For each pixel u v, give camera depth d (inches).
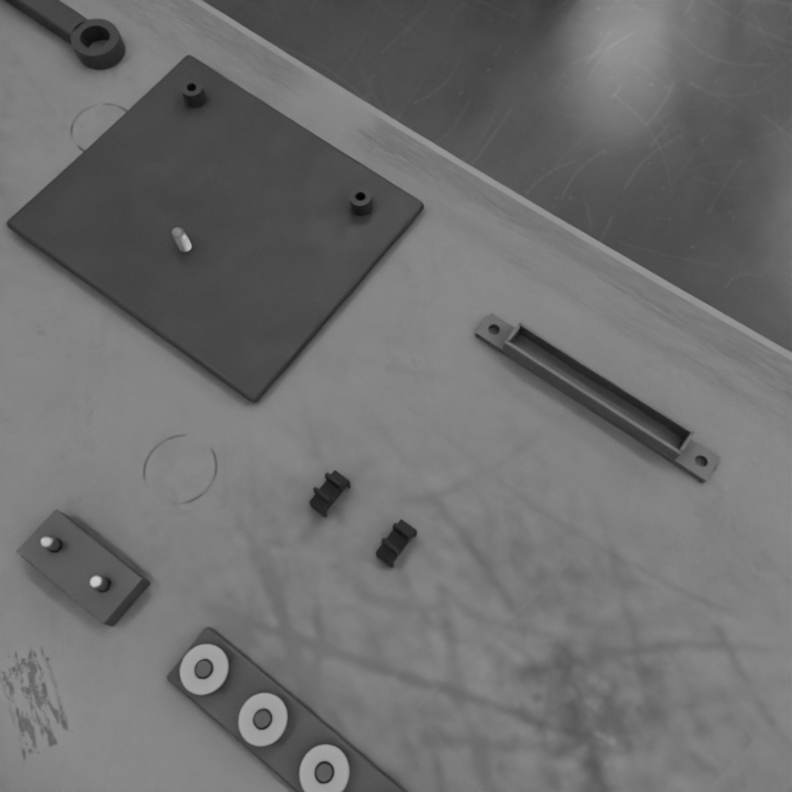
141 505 23.17
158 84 28.13
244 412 24.17
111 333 25.20
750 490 23.09
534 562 22.41
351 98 28.43
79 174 26.80
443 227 26.47
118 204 26.37
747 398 24.11
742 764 20.55
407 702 21.14
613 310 25.25
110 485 23.40
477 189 26.99
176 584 22.34
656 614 21.87
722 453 23.50
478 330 24.81
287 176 26.71
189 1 30.08
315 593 22.18
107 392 24.47
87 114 28.28
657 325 25.04
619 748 20.69
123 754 20.82
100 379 24.63
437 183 27.10
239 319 24.80
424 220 26.57
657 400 24.13
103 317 25.41
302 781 19.80
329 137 27.84
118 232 25.98
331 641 21.72
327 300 25.00
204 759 20.74
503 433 23.81
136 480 23.45
